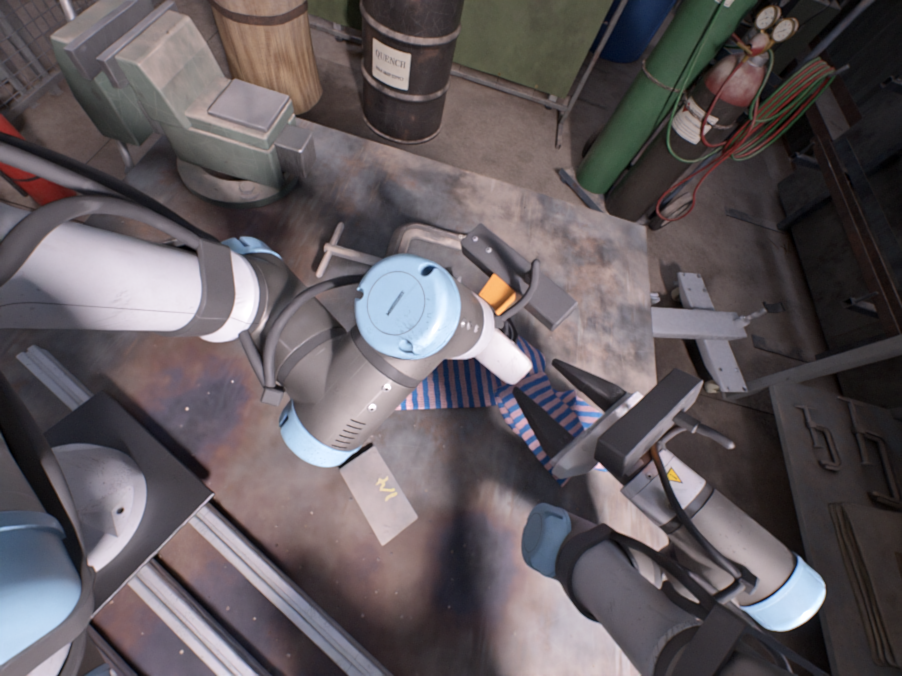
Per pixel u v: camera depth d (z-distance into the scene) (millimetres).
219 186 545
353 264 559
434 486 445
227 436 427
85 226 159
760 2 2971
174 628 334
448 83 1845
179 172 553
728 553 288
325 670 356
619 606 240
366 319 208
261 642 356
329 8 1992
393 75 1666
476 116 2195
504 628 397
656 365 1660
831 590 1148
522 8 1822
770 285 2037
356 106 2033
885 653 1062
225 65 1979
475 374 505
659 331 1491
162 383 438
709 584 290
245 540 381
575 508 465
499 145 2119
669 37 1417
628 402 387
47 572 68
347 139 671
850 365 1235
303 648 360
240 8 1484
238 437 428
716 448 1536
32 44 1788
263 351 247
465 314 227
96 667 209
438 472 453
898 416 1483
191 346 462
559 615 412
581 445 354
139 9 459
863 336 1726
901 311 1436
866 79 2239
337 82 2091
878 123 1911
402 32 1509
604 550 299
